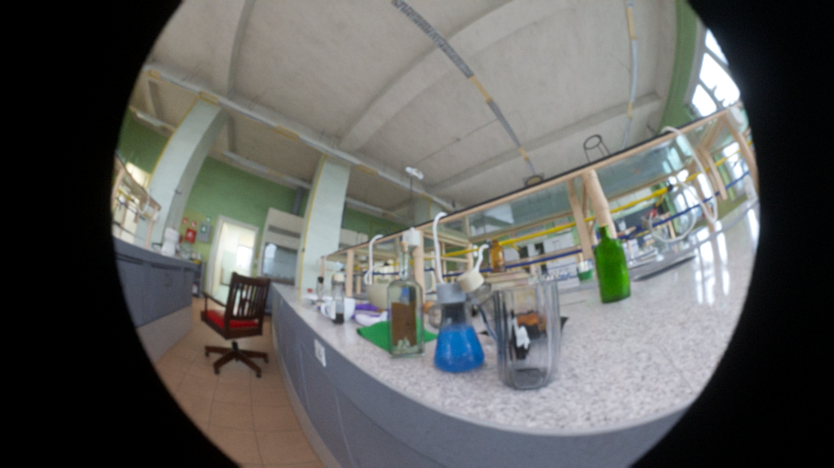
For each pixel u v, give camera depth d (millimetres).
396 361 200
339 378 196
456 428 79
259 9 837
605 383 64
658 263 489
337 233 3038
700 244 292
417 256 1038
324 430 239
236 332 740
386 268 11193
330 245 2866
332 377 211
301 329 379
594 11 1077
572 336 192
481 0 1404
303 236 2732
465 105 3075
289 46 1583
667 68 1024
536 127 3497
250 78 1744
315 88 2394
